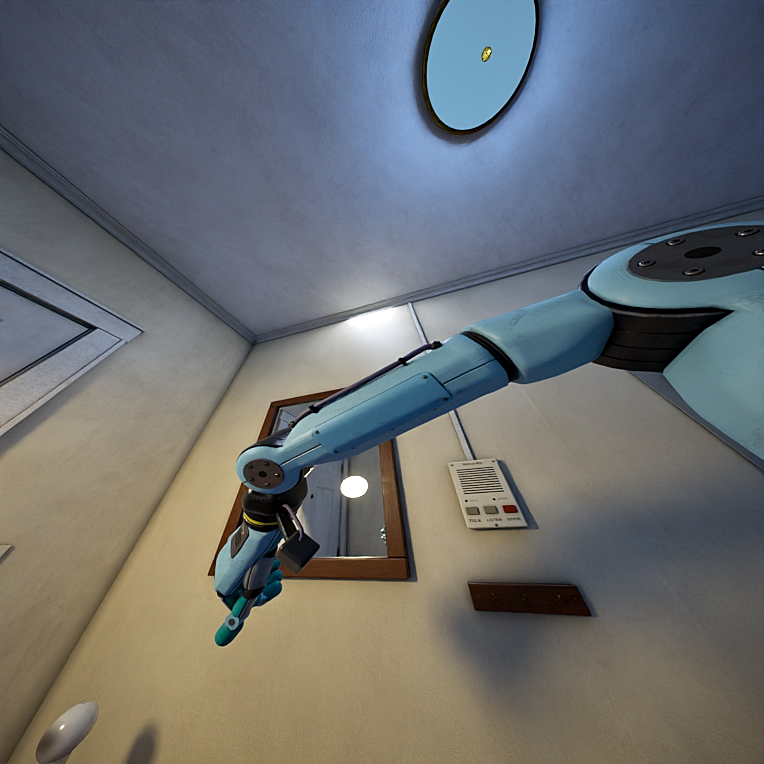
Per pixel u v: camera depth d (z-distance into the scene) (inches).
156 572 25.38
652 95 27.90
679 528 16.18
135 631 21.93
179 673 18.82
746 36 24.63
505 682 13.96
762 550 14.50
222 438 38.07
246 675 17.55
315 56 24.69
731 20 23.78
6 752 18.23
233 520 26.01
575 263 42.86
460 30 22.18
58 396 26.63
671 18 23.56
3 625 19.68
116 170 31.86
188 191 34.14
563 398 25.35
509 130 29.98
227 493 29.98
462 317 41.65
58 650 21.65
